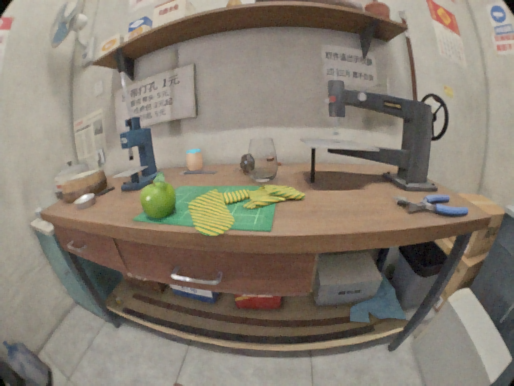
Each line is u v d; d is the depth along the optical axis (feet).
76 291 2.085
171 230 1.036
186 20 1.483
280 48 2.031
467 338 0.718
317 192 1.490
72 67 2.118
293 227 1.019
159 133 2.623
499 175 1.515
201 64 2.194
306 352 2.201
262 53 2.083
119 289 2.629
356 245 0.949
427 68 1.709
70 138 2.661
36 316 1.244
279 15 1.579
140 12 1.778
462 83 1.568
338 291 2.303
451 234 0.857
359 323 2.019
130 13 1.757
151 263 1.226
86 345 1.698
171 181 2.026
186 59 2.168
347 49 1.899
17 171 1.322
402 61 1.790
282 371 1.941
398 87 1.975
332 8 1.280
